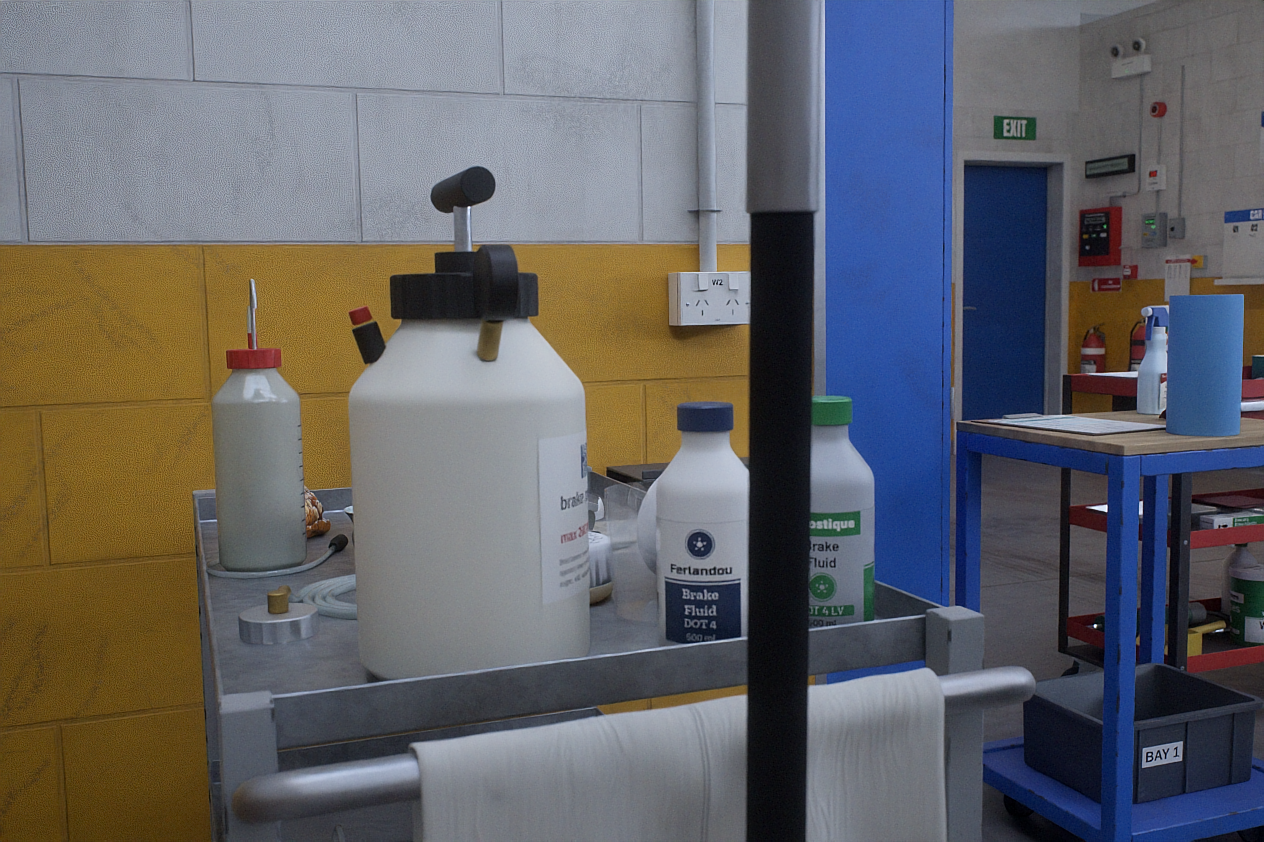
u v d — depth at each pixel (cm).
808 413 59.1
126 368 155.3
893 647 88.1
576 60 172.5
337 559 126.7
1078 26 875.0
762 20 56.3
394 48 163.6
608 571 106.1
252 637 95.5
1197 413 228.5
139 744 159.8
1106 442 222.0
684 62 178.2
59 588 154.8
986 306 886.9
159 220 155.2
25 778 155.3
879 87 224.7
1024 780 252.2
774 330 58.0
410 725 76.1
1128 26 832.2
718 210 180.0
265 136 158.8
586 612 86.5
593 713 170.7
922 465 235.1
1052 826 260.2
